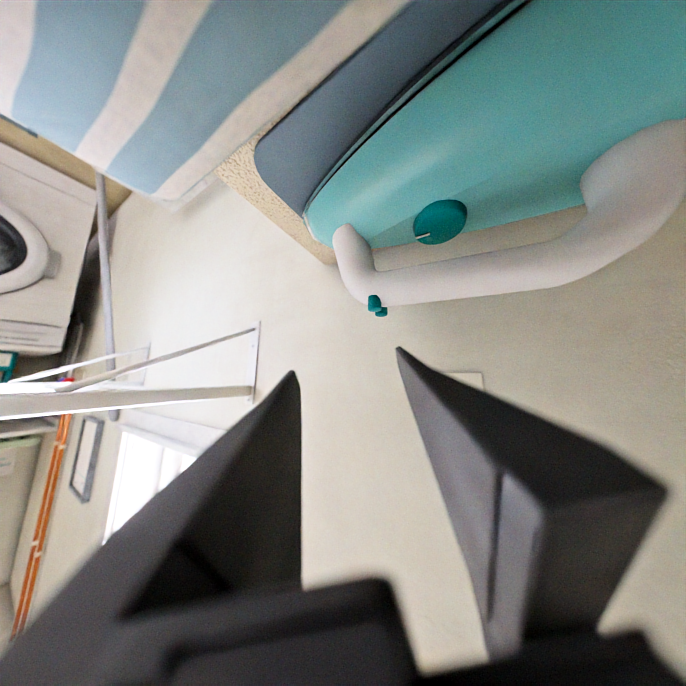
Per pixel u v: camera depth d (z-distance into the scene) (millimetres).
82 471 855
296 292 412
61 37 56
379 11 52
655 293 187
